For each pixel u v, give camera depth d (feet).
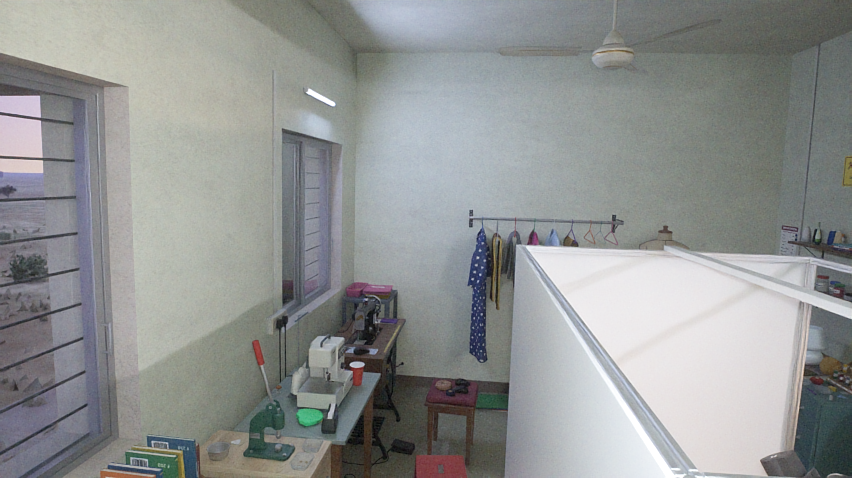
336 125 12.139
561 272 5.194
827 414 8.110
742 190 12.958
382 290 13.193
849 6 9.023
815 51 11.578
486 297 14.077
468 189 13.820
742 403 5.132
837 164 10.737
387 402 11.966
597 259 5.140
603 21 10.516
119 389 5.334
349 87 13.158
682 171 13.092
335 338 8.343
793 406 5.015
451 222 13.973
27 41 3.803
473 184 13.789
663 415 5.235
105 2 4.587
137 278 5.214
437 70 13.581
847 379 8.554
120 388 5.331
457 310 14.217
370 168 14.088
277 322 8.601
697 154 13.002
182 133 5.905
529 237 13.419
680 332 5.126
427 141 13.817
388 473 10.199
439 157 13.823
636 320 5.162
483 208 13.825
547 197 13.585
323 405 7.521
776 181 12.832
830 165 10.962
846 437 8.110
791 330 5.002
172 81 5.665
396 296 14.274
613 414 1.522
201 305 6.472
